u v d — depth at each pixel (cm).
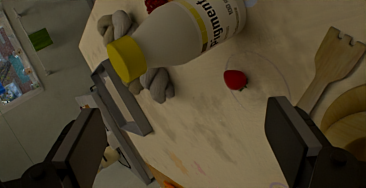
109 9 48.9
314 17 16.6
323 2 15.5
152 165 99.3
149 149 86.9
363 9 13.6
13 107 293.3
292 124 8.3
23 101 299.7
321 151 6.8
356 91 15.4
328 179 5.9
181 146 56.2
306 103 20.4
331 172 6.1
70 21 314.3
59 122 302.6
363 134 14.1
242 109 30.0
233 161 39.0
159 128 62.9
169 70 40.9
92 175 9.4
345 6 14.4
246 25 22.6
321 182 5.8
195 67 33.9
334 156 6.4
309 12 16.7
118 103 84.8
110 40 46.4
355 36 14.8
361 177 6.3
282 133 9.0
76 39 317.4
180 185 78.6
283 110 9.2
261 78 24.6
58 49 306.1
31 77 307.1
